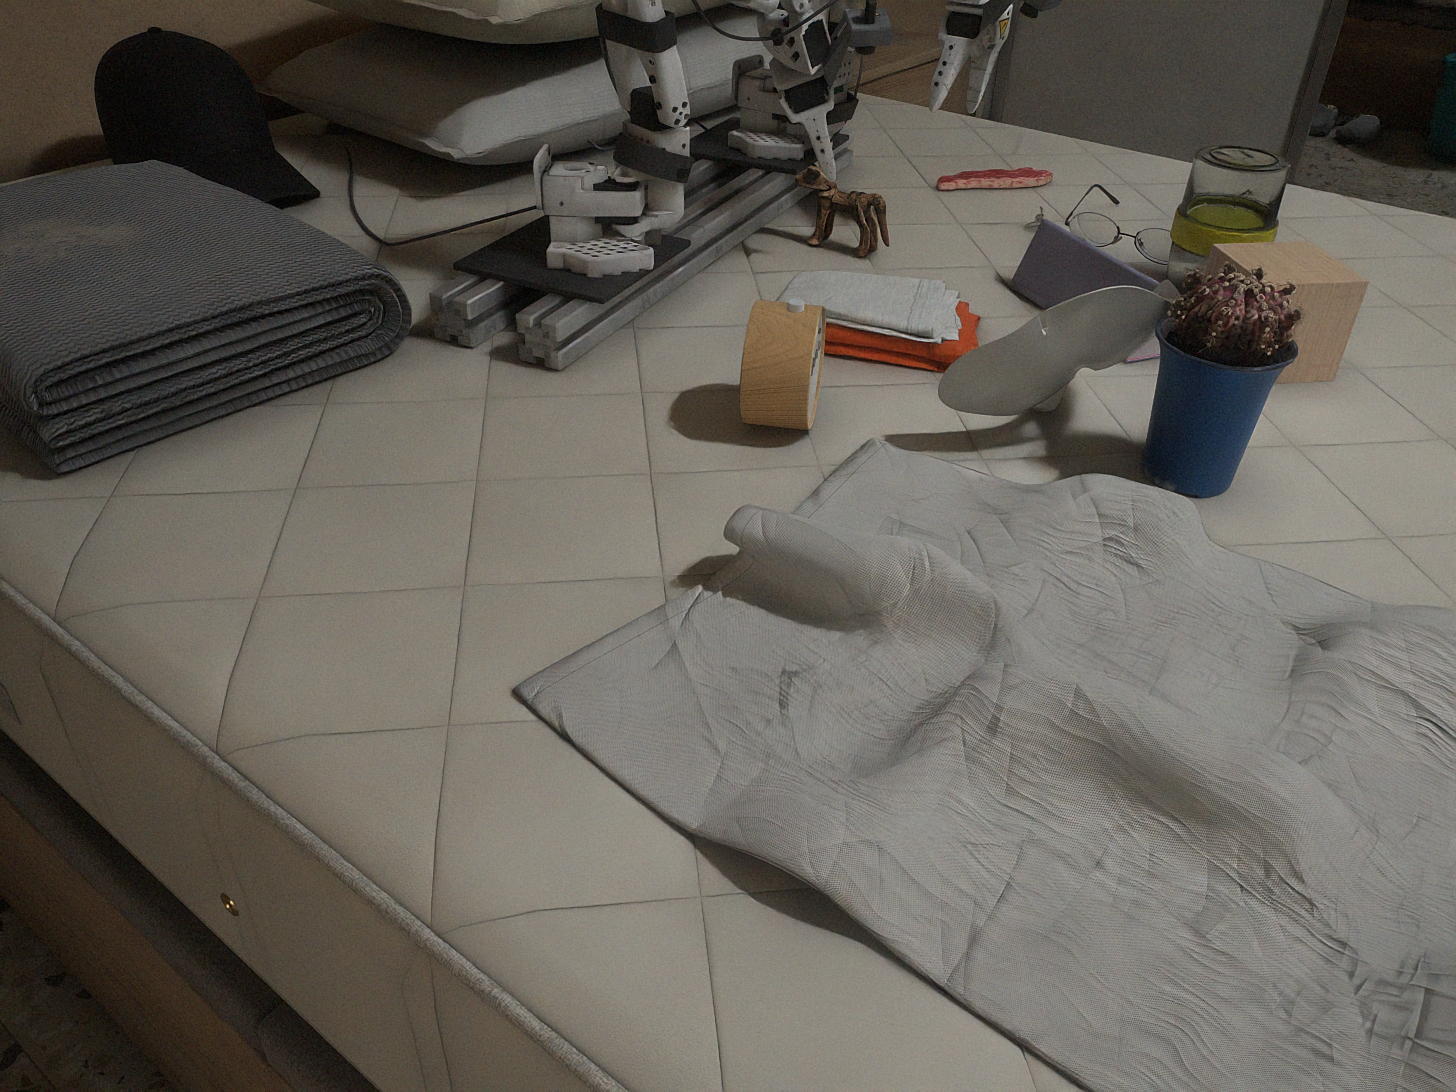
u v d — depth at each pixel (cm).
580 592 67.6
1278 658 63.1
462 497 75.6
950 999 46.3
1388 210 127.0
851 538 63.7
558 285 92.7
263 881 57.7
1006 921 49.0
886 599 62.4
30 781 84.7
